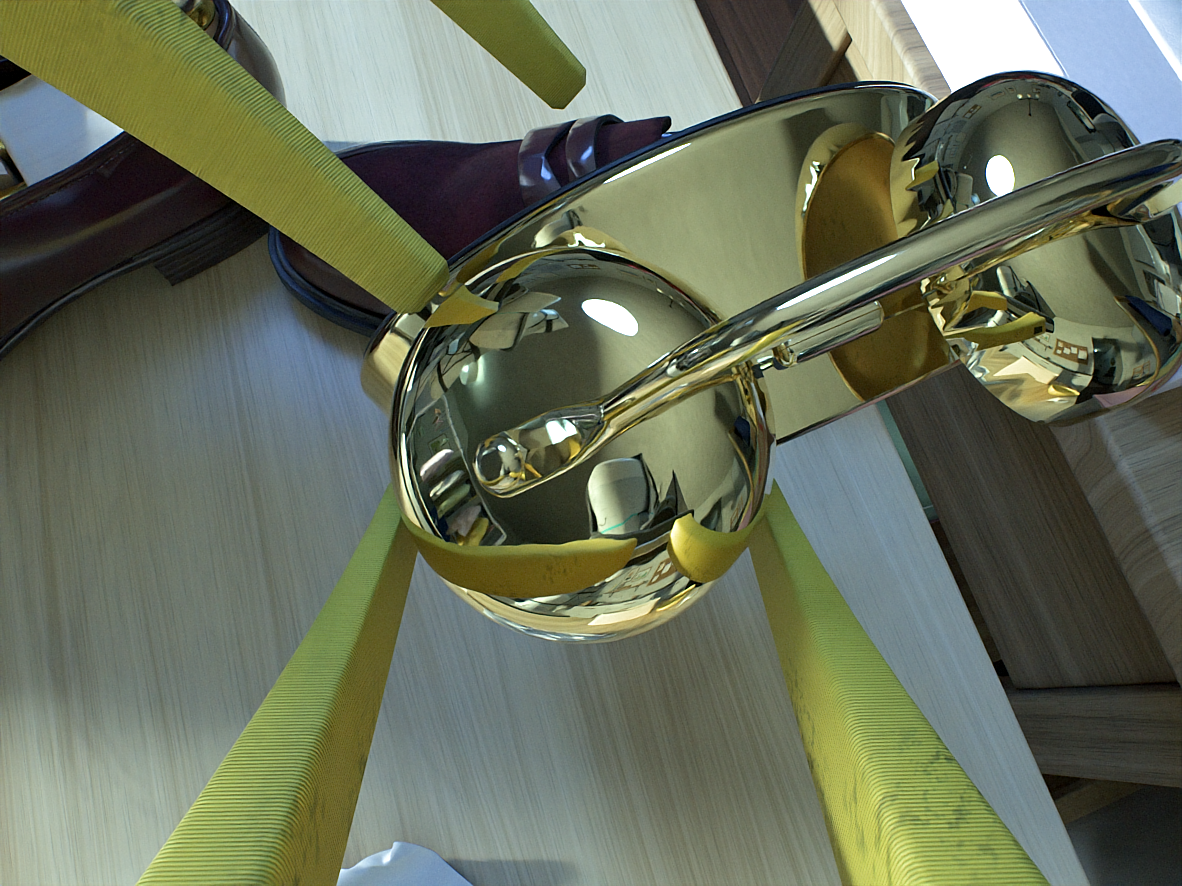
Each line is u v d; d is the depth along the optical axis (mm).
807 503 339
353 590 89
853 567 333
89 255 274
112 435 304
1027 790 314
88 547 290
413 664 294
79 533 291
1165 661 353
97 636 281
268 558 298
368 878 261
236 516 301
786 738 306
